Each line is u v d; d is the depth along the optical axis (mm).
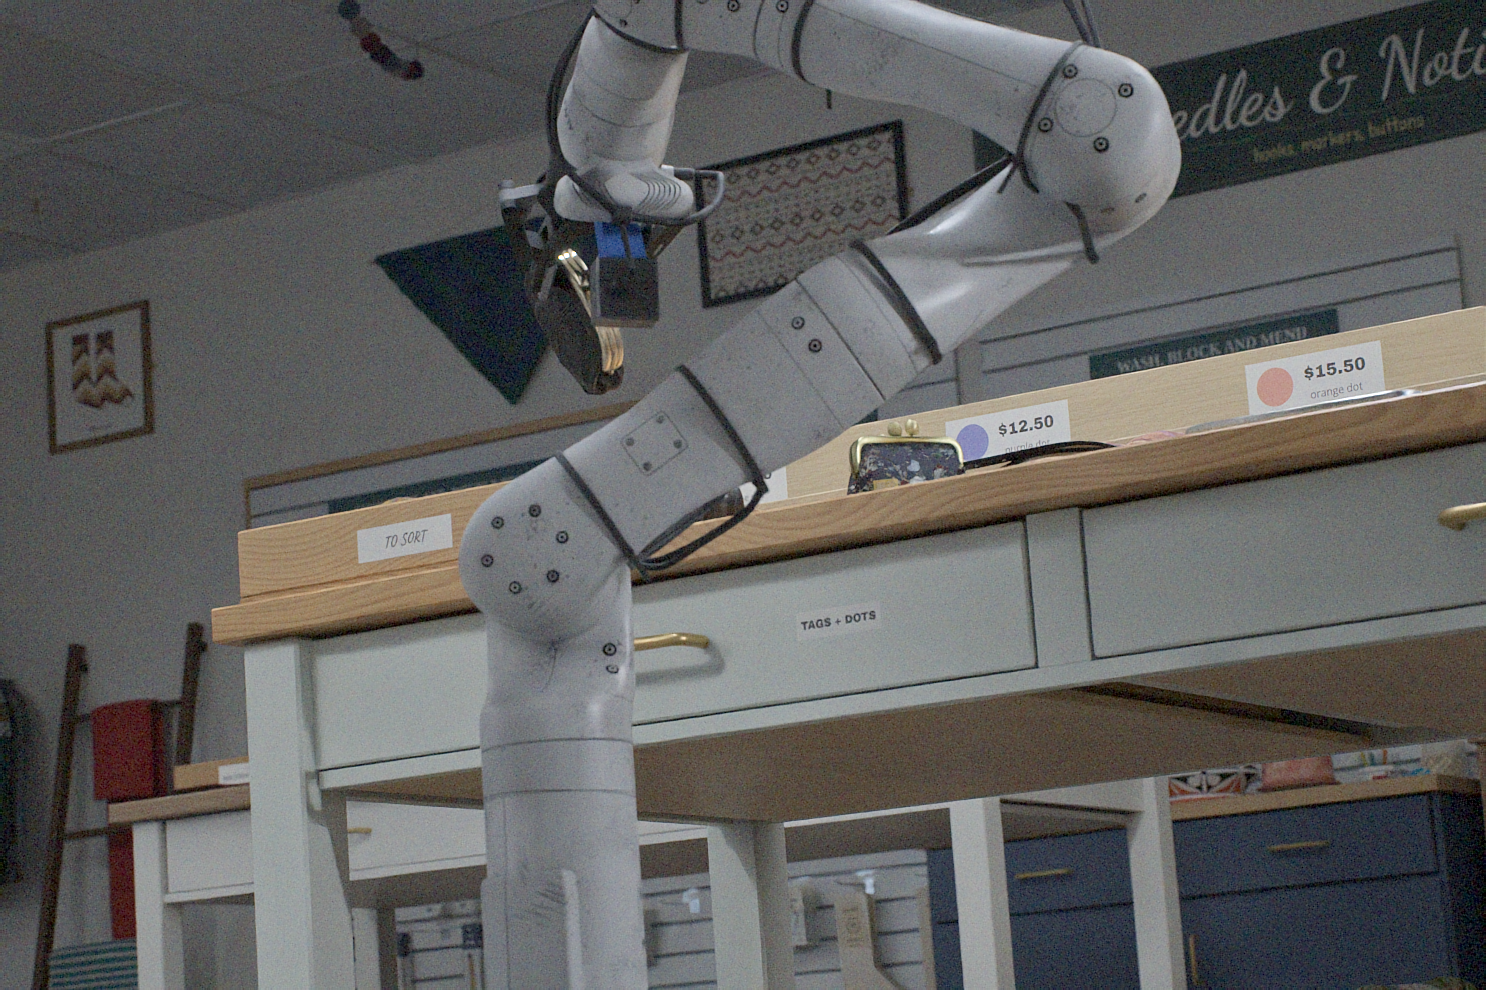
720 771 2755
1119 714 2545
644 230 2393
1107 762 2897
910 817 5457
